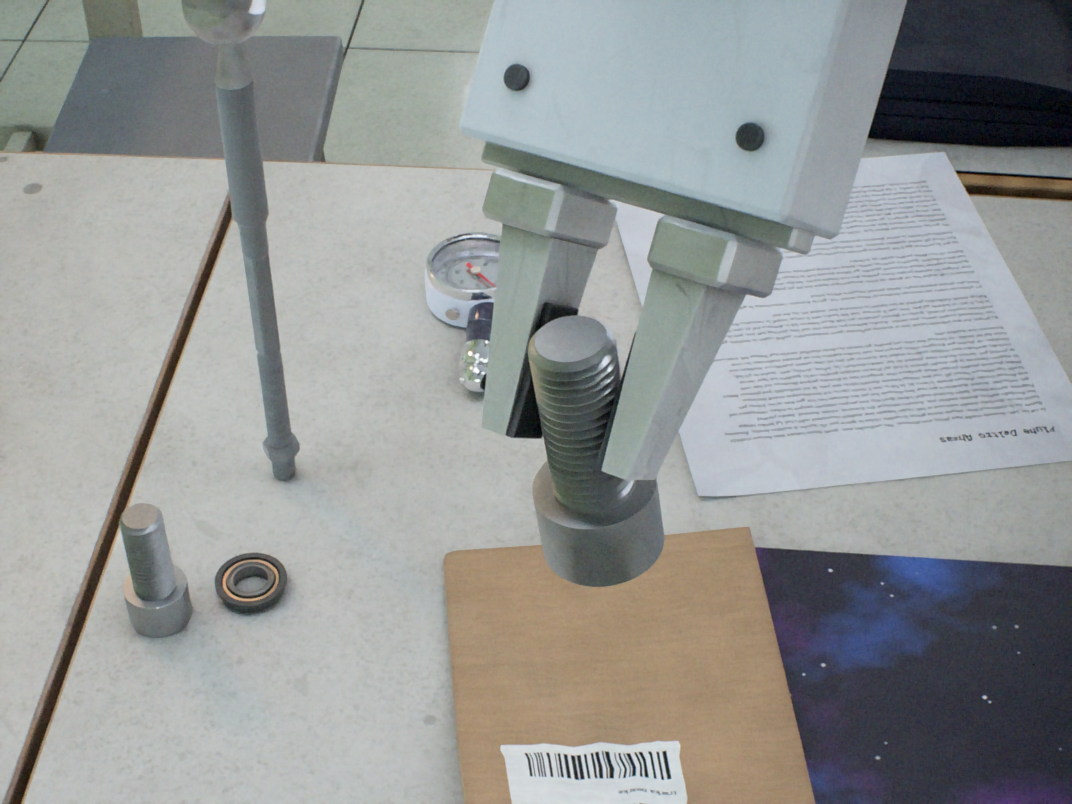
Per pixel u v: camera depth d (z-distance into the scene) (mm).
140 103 1761
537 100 411
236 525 909
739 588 858
